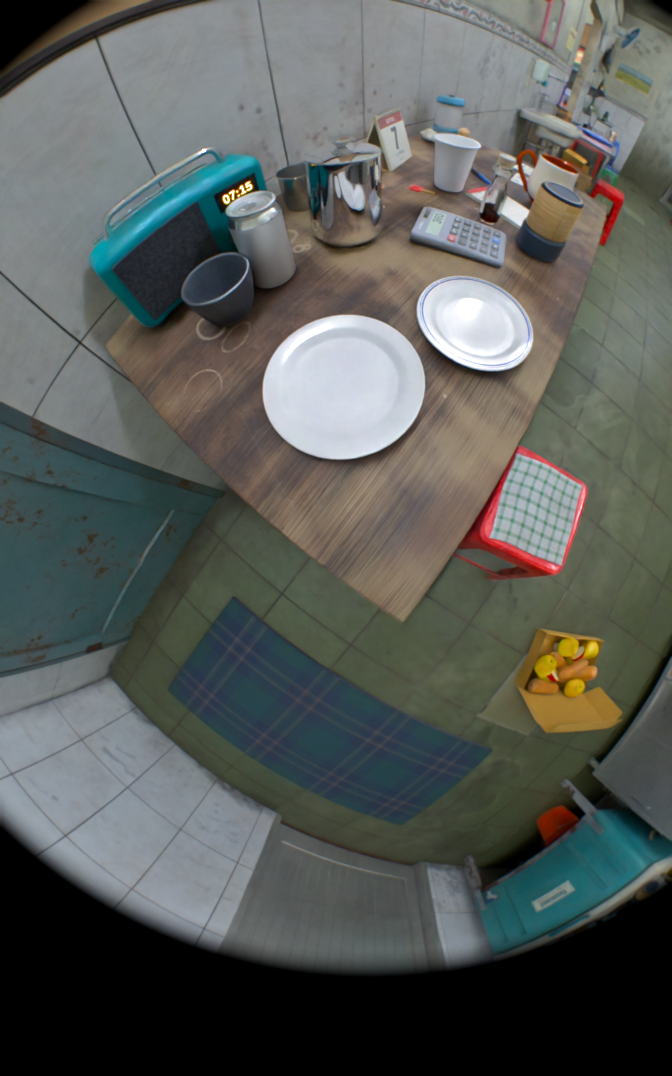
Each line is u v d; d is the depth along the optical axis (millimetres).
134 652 842
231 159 247
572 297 364
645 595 890
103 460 468
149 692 790
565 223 303
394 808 637
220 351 334
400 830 591
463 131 450
